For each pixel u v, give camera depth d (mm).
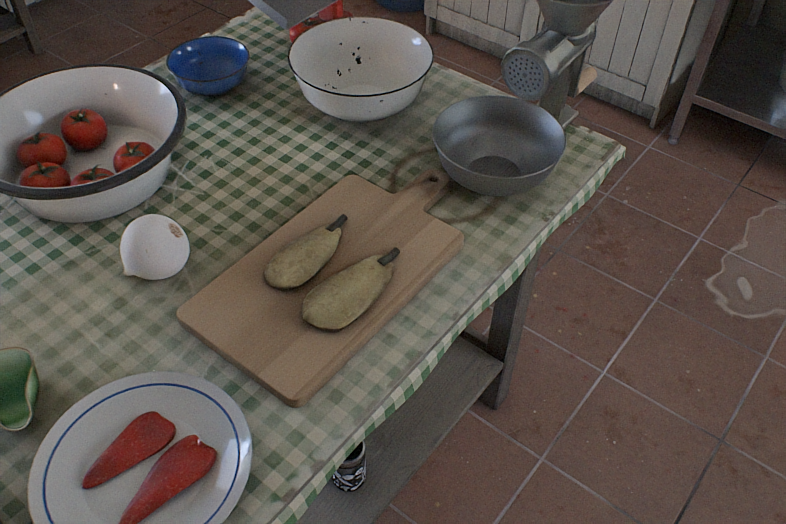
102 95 1230
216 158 1208
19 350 907
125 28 2921
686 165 2389
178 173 1182
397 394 918
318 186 1164
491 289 1034
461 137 1208
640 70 2406
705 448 1708
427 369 957
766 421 1757
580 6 1055
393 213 1095
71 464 831
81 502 805
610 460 1685
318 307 946
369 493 1415
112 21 2955
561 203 1143
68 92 1215
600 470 1668
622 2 2309
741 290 2033
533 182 1093
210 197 1144
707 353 1889
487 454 1692
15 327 972
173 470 819
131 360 938
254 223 1107
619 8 2327
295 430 874
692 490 1638
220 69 1362
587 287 2035
